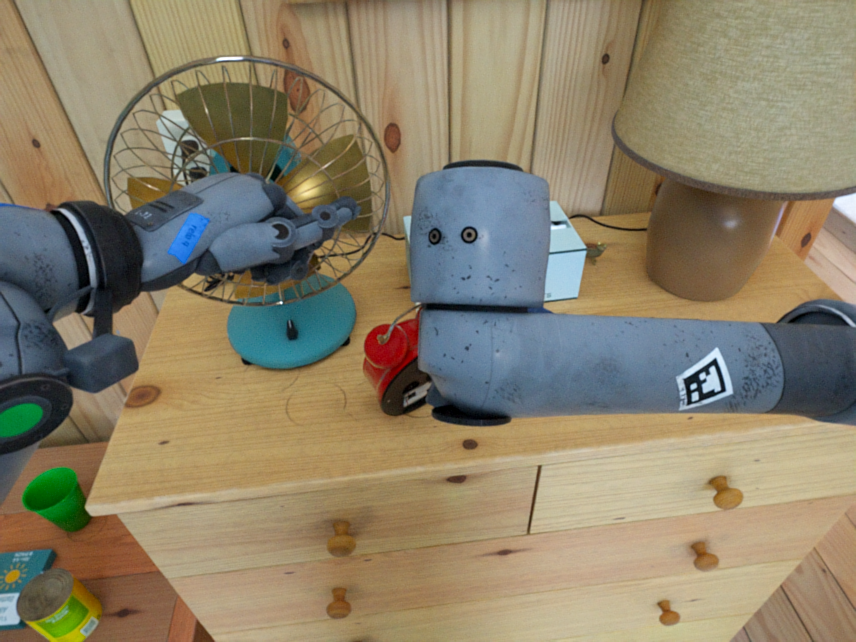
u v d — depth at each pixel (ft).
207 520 1.973
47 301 0.901
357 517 2.071
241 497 1.886
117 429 2.065
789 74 1.676
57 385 0.762
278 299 2.301
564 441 1.961
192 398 2.167
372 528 2.136
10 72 2.353
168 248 1.054
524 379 0.889
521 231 0.871
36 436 0.792
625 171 2.989
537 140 2.819
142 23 2.288
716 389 0.995
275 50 2.410
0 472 0.795
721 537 2.531
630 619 3.096
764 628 4.191
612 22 2.487
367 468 1.904
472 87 2.607
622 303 2.508
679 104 1.891
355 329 2.435
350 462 1.924
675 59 1.881
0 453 0.766
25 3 2.199
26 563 3.052
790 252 2.756
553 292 2.494
